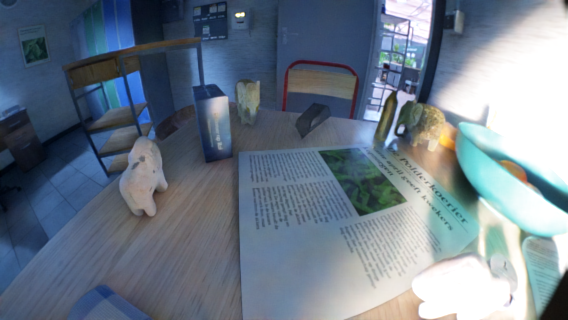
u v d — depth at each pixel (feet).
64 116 6.072
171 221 0.475
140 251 0.369
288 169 0.685
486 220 0.302
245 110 1.085
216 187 0.620
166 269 0.338
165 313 0.241
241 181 0.626
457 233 0.307
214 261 0.374
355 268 0.321
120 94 6.004
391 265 0.303
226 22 5.134
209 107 0.635
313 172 0.663
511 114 0.501
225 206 0.542
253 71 5.799
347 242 0.389
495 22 0.488
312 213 0.490
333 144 0.881
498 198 0.249
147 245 0.390
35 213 2.216
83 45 5.311
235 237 0.442
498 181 0.253
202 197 0.573
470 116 0.976
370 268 0.311
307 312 0.248
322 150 0.802
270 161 0.734
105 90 6.192
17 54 2.981
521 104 0.400
